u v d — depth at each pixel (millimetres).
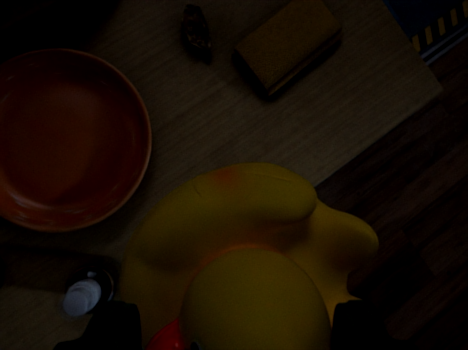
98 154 399
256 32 419
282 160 434
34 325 388
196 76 428
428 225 1416
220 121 428
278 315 121
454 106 1465
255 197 150
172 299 157
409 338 1375
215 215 151
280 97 439
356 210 1385
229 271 134
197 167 421
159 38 426
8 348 383
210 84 429
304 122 440
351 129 447
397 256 1392
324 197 1373
